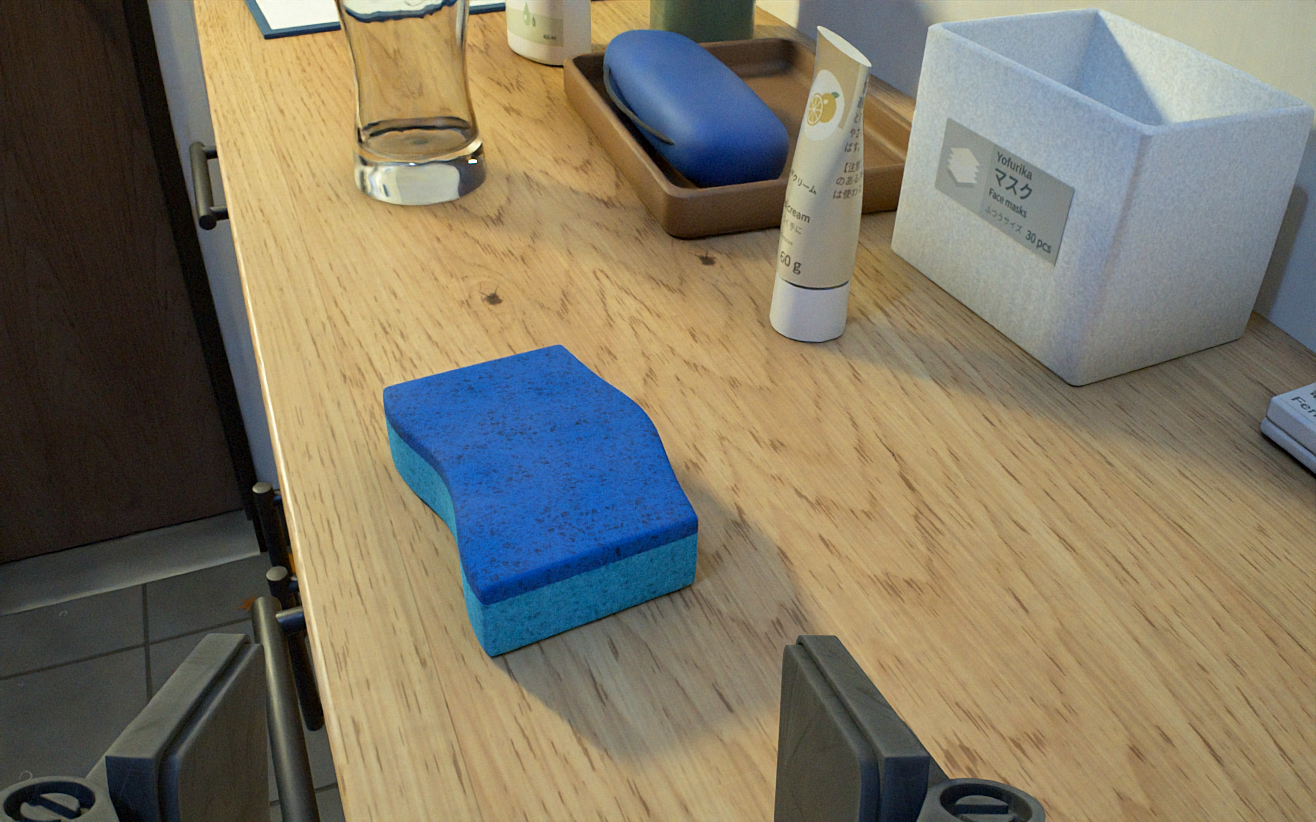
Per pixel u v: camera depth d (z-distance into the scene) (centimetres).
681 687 27.8
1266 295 43.9
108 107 120.8
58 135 120.1
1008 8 55.0
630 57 55.6
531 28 66.4
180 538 153.3
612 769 25.7
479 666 28.2
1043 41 44.6
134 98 121.5
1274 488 34.8
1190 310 39.7
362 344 40.8
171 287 135.7
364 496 33.6
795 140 56.7
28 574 146.3
